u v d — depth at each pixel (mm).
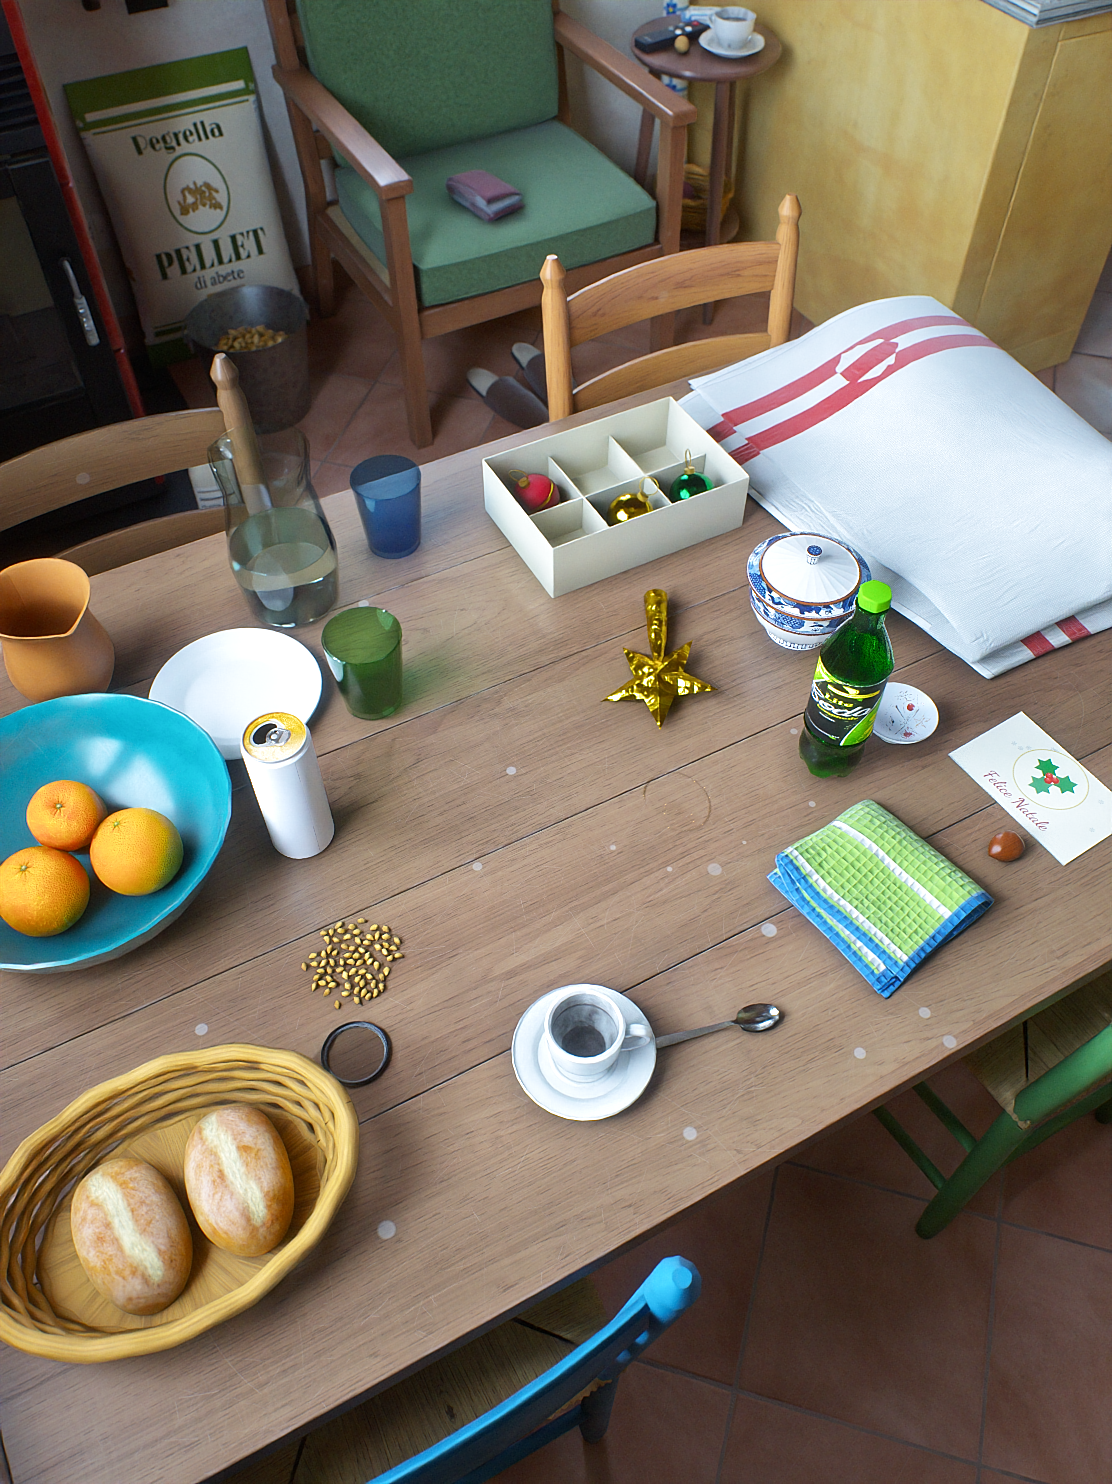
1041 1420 1464
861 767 1142
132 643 1236
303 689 1179
